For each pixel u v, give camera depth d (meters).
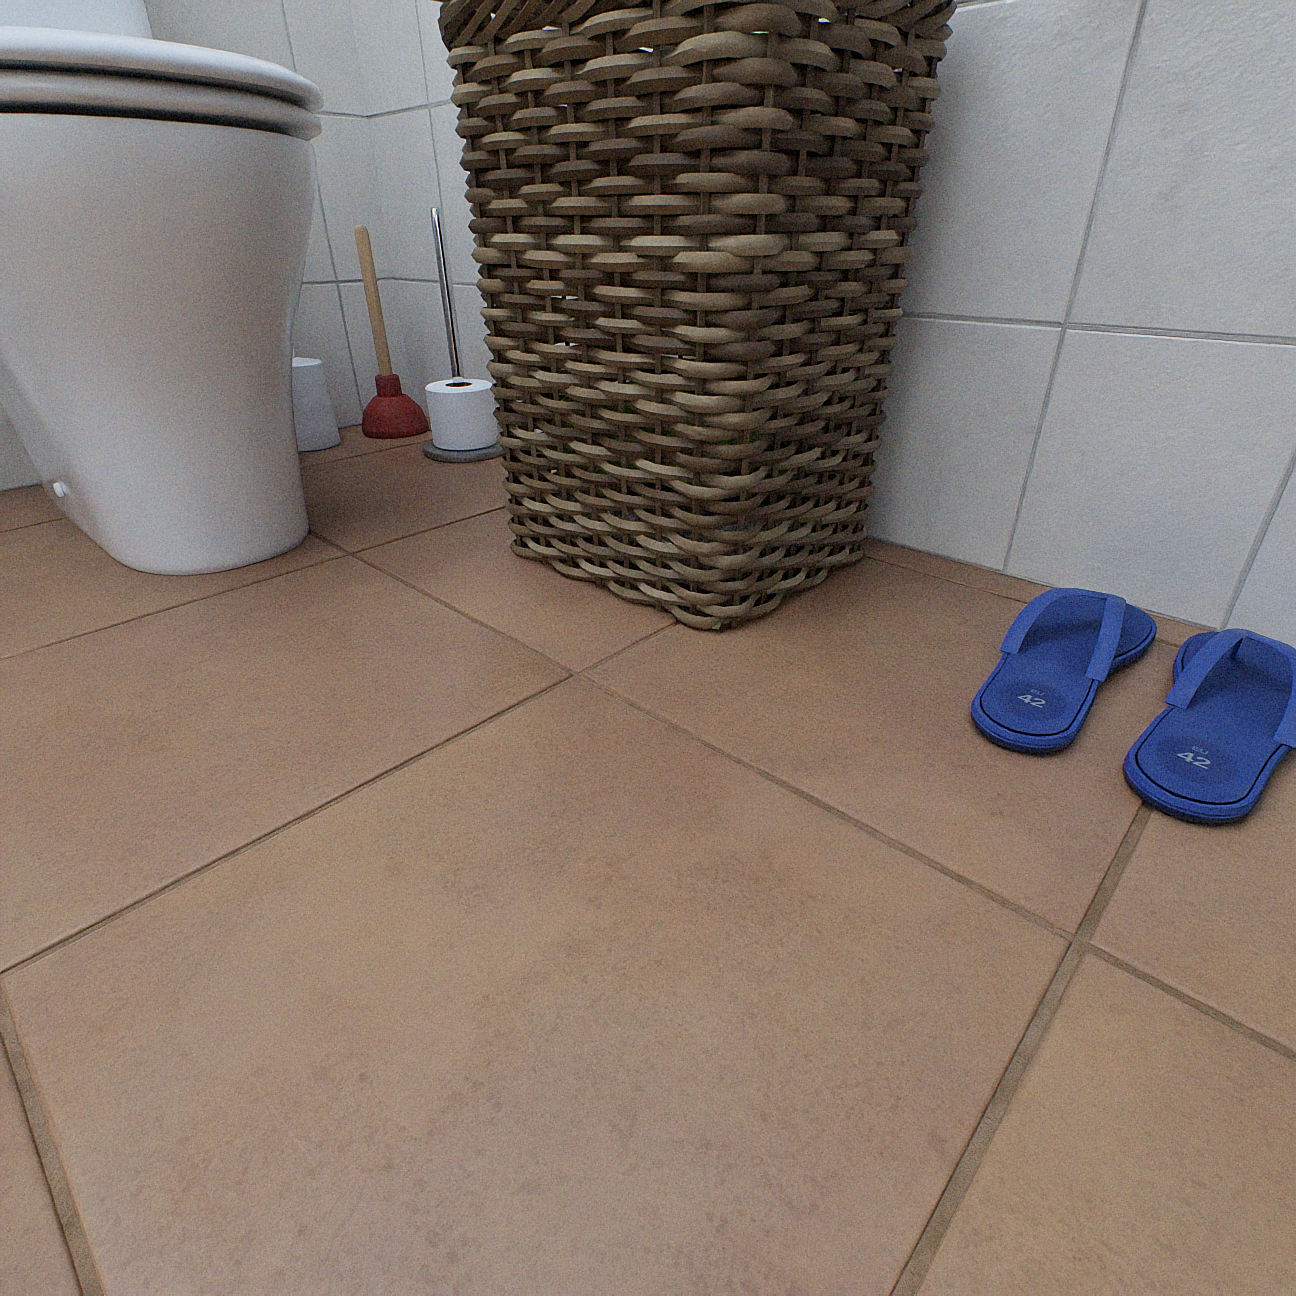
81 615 0.729
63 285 0.605
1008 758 0.524
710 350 0.569
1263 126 0.547
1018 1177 0.293
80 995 0.366
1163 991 0.365
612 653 0.660
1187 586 0.688
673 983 0.370
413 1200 0.288
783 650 0.660
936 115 0.688
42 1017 0.356
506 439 0.781
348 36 1.205
